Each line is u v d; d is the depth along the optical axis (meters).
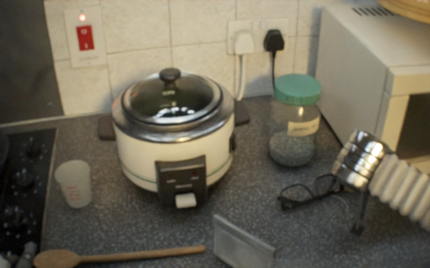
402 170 0.499
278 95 0.829
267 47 1.020
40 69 0.966
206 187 0.769
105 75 1.014
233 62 1.063
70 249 0.721
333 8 0.922
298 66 1.104
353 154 0.540
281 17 1.012
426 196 0.469
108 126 0.802
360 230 0.583
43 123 1.032
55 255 0.699
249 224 0.777
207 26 0.996
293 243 0.739
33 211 0.784
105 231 0.759
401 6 0.727
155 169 0.751
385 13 0.914
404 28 0.848
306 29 1.047
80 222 0.775
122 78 1.028
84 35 0.931
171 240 0.747
